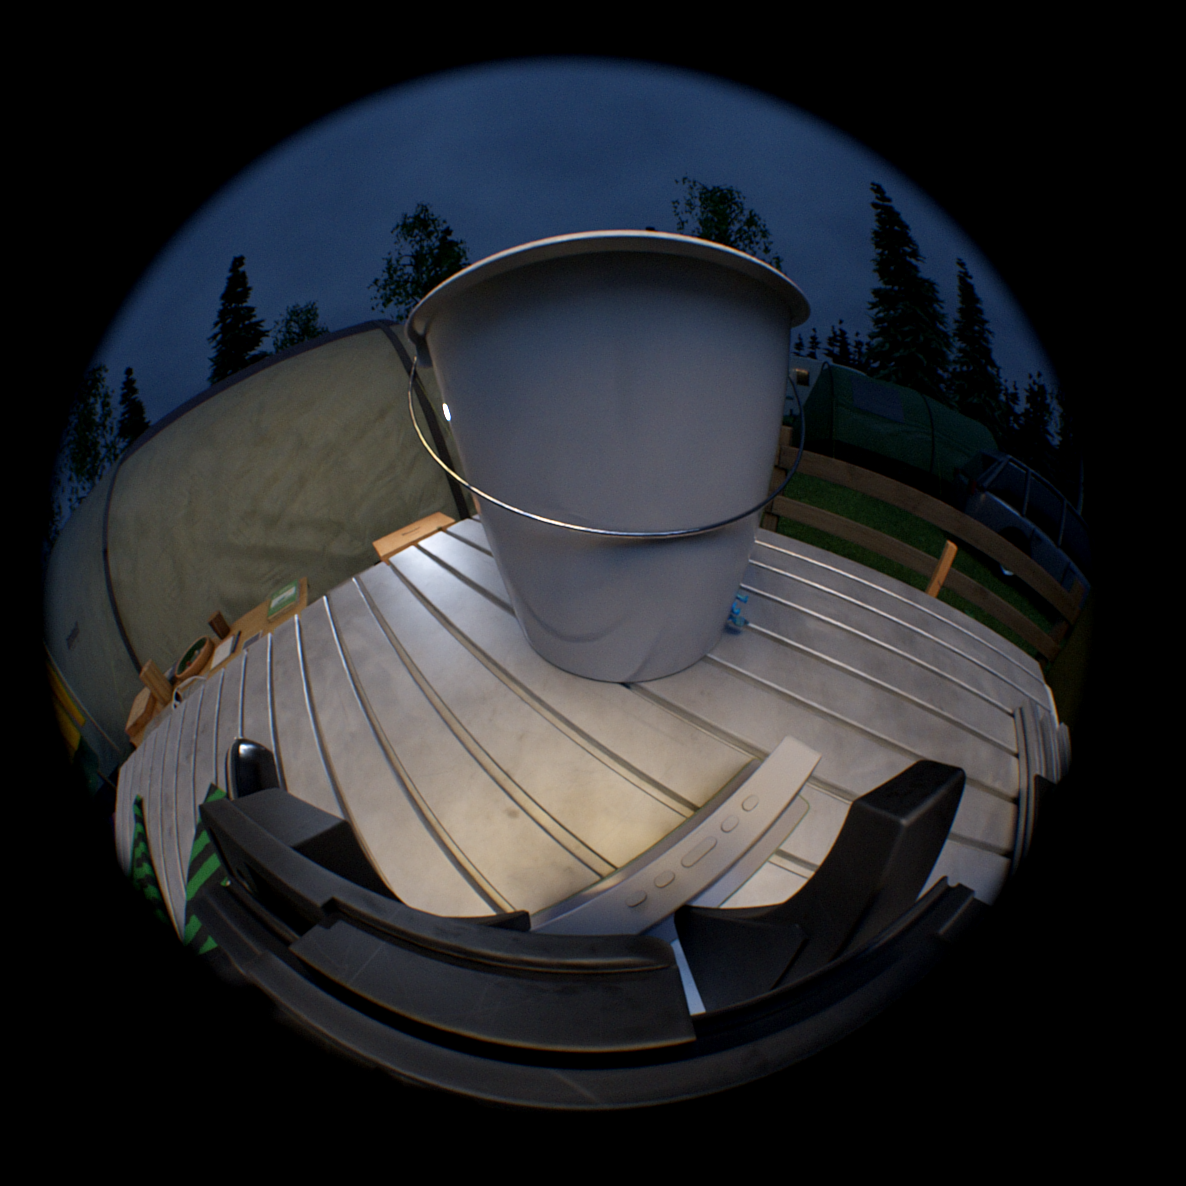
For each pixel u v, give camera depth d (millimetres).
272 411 923
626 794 161
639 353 93
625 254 67
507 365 107
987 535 493
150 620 485
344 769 175
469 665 263
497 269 76
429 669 262
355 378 1170
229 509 821
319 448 1090
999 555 440
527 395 114
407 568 425
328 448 1117
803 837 108
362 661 274
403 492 1386
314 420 1057
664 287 75
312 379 1044
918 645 186
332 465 1137
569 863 128
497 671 271
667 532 143
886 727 142
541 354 100
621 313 83
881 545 1079
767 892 89
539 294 82
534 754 191
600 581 169
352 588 399
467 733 216
